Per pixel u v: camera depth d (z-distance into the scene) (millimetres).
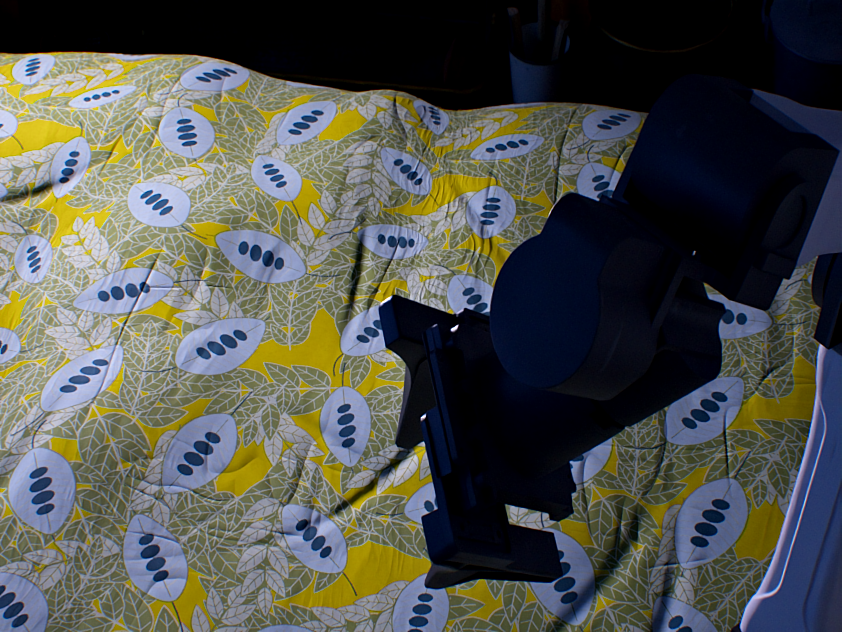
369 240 1700
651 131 833
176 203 1714
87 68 1915
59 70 1909
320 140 1822
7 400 1558
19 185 1749
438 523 853
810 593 1115
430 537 855
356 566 1437
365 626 1396
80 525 1448
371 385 1564
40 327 1619
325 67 3142
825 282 1047
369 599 1413
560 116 1850
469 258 1673
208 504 1478
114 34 3225
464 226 1708
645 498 1463
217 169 1763
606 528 1441
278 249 1684
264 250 1680
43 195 1748
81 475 1479
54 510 1457
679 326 822
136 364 1570
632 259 780
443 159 1807
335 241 1693
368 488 1491
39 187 1753
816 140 835
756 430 1505
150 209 1711
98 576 1417
